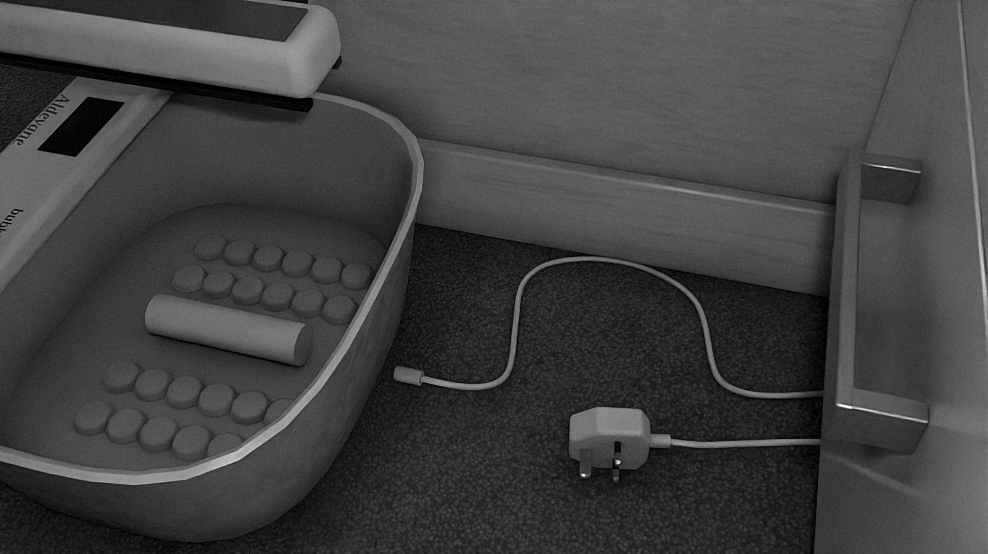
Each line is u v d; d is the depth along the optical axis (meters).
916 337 0.393
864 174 0.454
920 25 0.518
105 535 0.669
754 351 0.766
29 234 0.659
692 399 0.735
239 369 0.741
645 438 0.662
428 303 0.812
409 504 0.679
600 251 0.838
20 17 0.594
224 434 0.691
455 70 0.757
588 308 0.803
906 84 0.526
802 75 0.673
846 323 0.382
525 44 0.720
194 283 0.798
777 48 0.663
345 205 0.842
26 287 0.746
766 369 0.753
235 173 0.858
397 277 0.704
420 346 0.780
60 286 0.779
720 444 0.675
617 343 0.776
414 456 0.707
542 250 0.852
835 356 0.376
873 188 0.458
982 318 0.309
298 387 0.727
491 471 0.696
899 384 0.407
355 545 0.658
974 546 0.276
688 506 0.671
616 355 0.767
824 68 0.664
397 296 0.729
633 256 0.831
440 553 0.652
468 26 0.723
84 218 0.798
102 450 0.693
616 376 0.752
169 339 0.764
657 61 0.698
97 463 0.685
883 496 0.397
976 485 0.284
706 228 0.783
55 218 0.680
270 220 0.859
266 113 0.815
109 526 0.660
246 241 0.831
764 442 0.677
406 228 0.681
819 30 0.645
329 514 0.676
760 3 0.643
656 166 0.769
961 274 0.344
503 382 0.752
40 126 0.736
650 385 0.745
